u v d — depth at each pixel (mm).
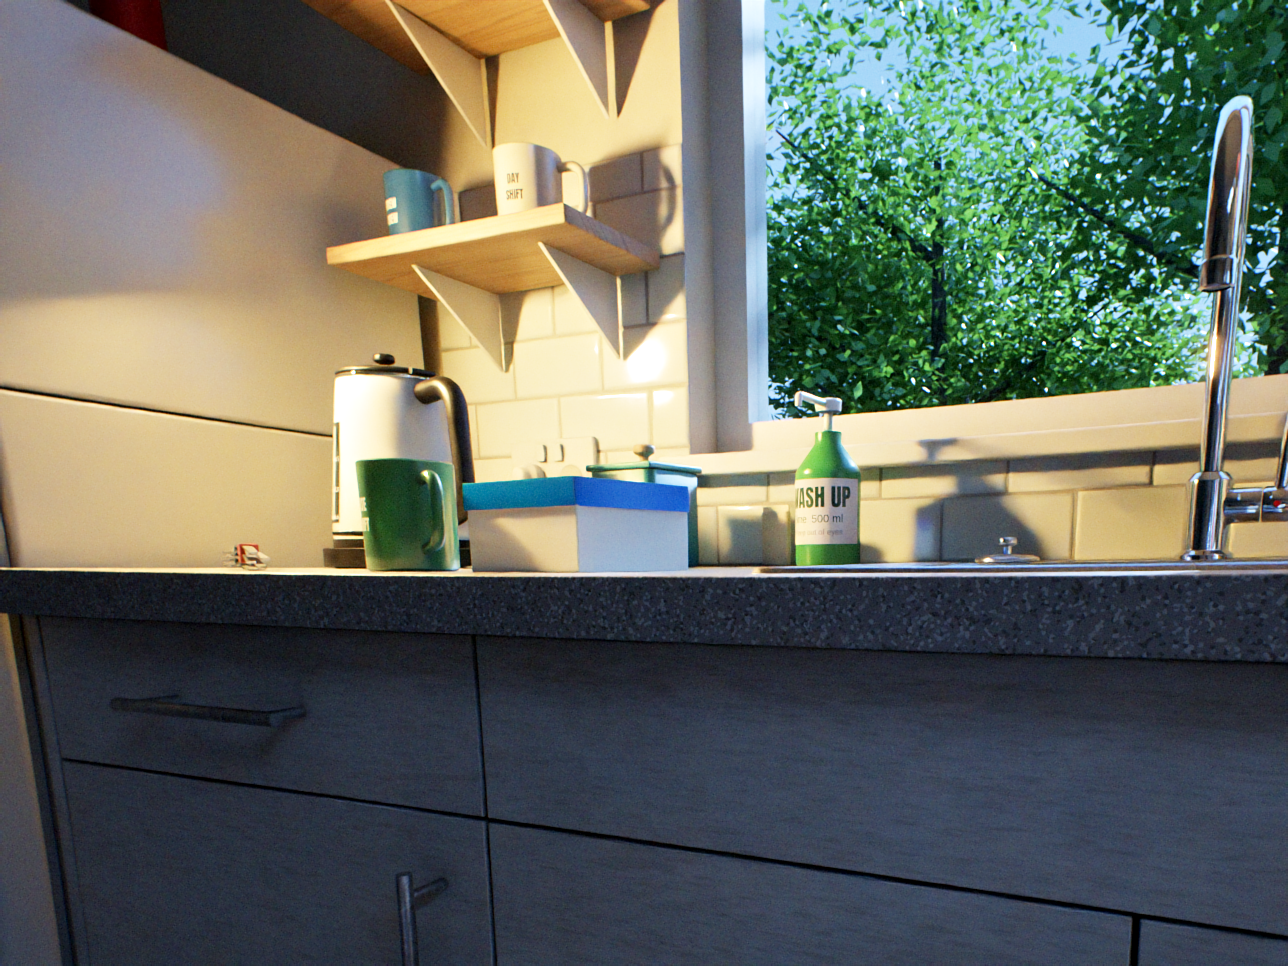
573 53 1143
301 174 1194
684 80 1178
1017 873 541
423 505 805
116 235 1015
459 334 1373
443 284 1236
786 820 602
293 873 827
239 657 811
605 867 674
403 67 1345
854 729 571
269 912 850
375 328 1299
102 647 892
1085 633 465
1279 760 473
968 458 1054
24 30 944
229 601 743
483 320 1301
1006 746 531
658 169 1195
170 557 1076
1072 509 1043
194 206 1083
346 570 899
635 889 665
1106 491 1025
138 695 881
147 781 897
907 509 1123
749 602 543
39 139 955
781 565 1134
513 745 693
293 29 1419
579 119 1238
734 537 1231
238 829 850
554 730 674
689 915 648
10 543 954
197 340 1091
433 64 1207
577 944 697
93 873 960
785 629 536
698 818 632
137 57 1029
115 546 1026
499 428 1369
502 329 1338
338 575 687
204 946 900
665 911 656
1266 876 484
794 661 581
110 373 1014
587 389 1293
